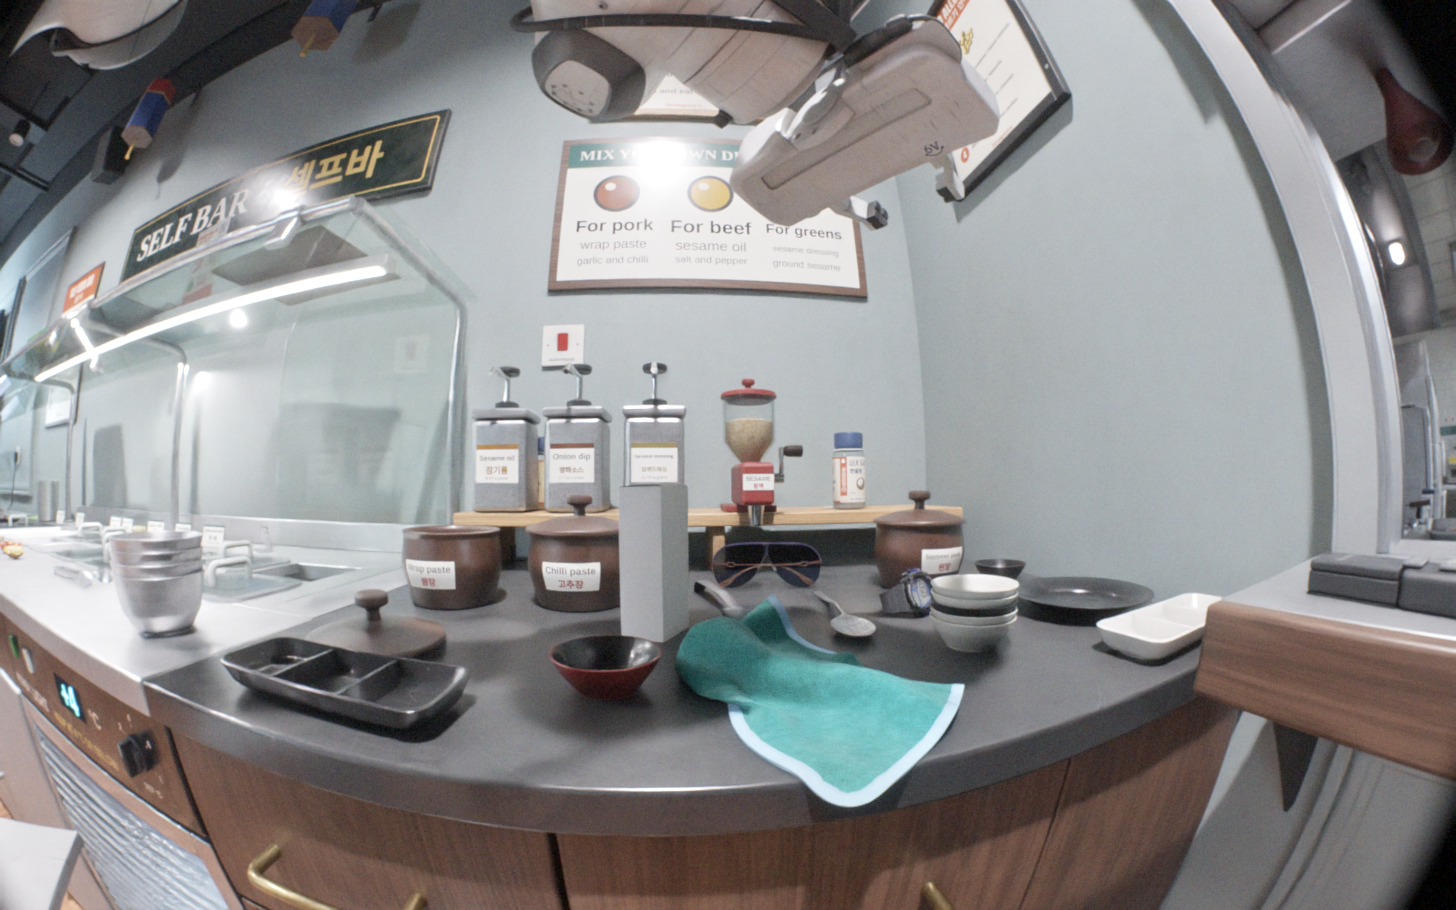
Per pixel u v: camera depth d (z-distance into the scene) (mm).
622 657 328
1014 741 196
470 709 250
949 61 179
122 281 803
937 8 615
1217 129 214
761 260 948
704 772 199
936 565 536
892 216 986
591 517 530
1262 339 238
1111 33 291
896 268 981
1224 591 290
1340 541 140
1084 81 374
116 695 156
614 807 182
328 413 891
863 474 786
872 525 961
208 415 860
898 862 205
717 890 199
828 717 242
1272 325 222
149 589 223
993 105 196
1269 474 243
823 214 961
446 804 177
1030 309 608
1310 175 113
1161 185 320
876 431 966
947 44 174
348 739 189
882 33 182
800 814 188
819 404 960
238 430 869
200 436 857
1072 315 519
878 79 204
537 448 801
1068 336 533
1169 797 222
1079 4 313
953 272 811
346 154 881
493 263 924
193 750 176
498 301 923
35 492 744
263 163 860
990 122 202
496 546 519
